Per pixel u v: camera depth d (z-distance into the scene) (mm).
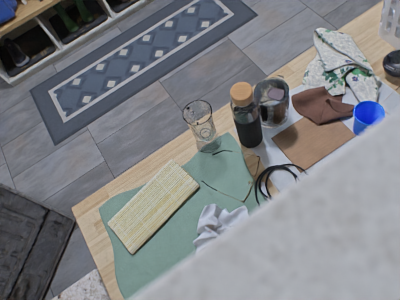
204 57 2402
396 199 60
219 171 900
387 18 919
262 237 62
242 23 2469
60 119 2392
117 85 2431
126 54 2552
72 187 2134
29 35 2767
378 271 56
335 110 894
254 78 2239
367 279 55
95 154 2212
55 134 2340
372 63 958
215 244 63
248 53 2342
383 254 57
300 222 61
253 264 60
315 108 911
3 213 1507
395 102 891
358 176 63
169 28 2588
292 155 876
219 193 873
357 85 905
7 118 2505
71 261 1918
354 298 55
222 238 63
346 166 64
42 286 1789
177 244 835
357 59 925
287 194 64
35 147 2333
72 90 2494
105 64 2548
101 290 899
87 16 2661
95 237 884
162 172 919
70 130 2330
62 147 2289
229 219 826
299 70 995
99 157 2195
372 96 891
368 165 64
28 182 2215
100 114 2345
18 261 1635
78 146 2267
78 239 1970
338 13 2347
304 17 2390
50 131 2361
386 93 908
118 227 872
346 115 889
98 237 883
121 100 2364
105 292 894
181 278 61
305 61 1005
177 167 916
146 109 2296
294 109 940
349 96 924
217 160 916
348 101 918
